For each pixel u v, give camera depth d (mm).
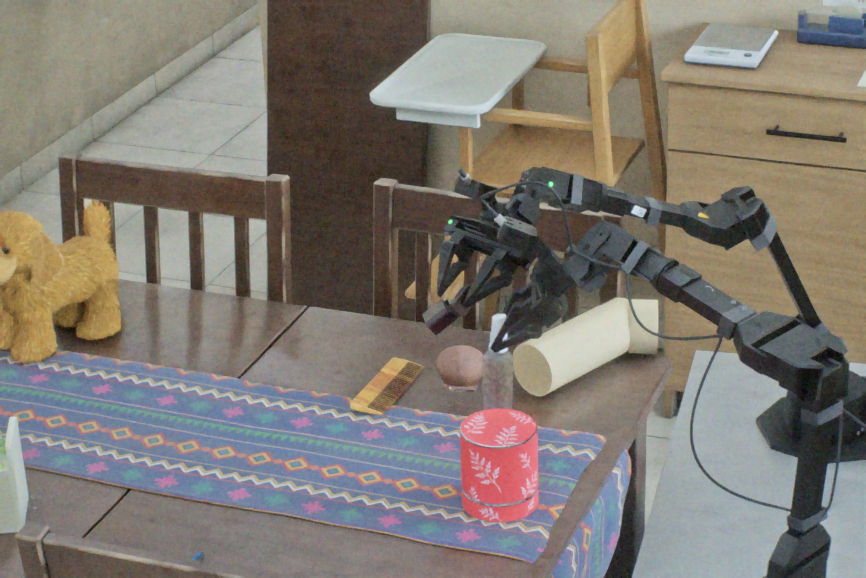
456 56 4300
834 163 3916
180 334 3092
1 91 5462
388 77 4161
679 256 4126
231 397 2895
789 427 3106
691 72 3956
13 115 5534
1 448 2571
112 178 3314
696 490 2980
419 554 2508
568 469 2679
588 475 2668
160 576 2220
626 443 2757
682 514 2921
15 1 5468
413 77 4186
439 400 2871
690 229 2905
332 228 4669
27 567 2284
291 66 4599
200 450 2760
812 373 2397
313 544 2537
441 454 2729
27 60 5565
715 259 4099
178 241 5270
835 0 4123
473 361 2800
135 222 5395
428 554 2508
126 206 5498
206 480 2684
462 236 2839
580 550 2567
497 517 2561
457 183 2772
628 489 2986
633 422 2795
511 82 4120
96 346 3064
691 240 4101
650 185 4458
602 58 3898
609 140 3957
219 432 2805
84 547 2244
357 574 2472
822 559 2562
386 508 2606
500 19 4425
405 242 4609
